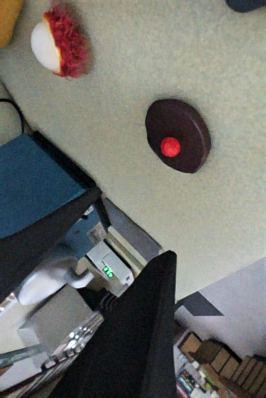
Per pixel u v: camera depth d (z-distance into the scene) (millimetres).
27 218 391
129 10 115
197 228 226
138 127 185
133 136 202
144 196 282
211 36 93
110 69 161
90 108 231
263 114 98
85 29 153
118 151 250
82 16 146
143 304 56
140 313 54
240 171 131
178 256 341
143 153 208
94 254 852
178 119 130
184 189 195
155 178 224
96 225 523
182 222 245
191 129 128
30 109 452
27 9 194
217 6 84
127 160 248
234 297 2569
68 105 274
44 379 3862
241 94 100
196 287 381
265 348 2935
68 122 319
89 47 163
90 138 292
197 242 250
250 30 81
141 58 131
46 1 165
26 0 185
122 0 114
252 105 99
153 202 272
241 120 108
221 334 4517
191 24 96
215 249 226
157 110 140
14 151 497
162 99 141
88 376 55
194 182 176
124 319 59
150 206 289
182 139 139
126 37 129
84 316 1296
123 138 219
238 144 119
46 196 414
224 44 91
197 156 140
